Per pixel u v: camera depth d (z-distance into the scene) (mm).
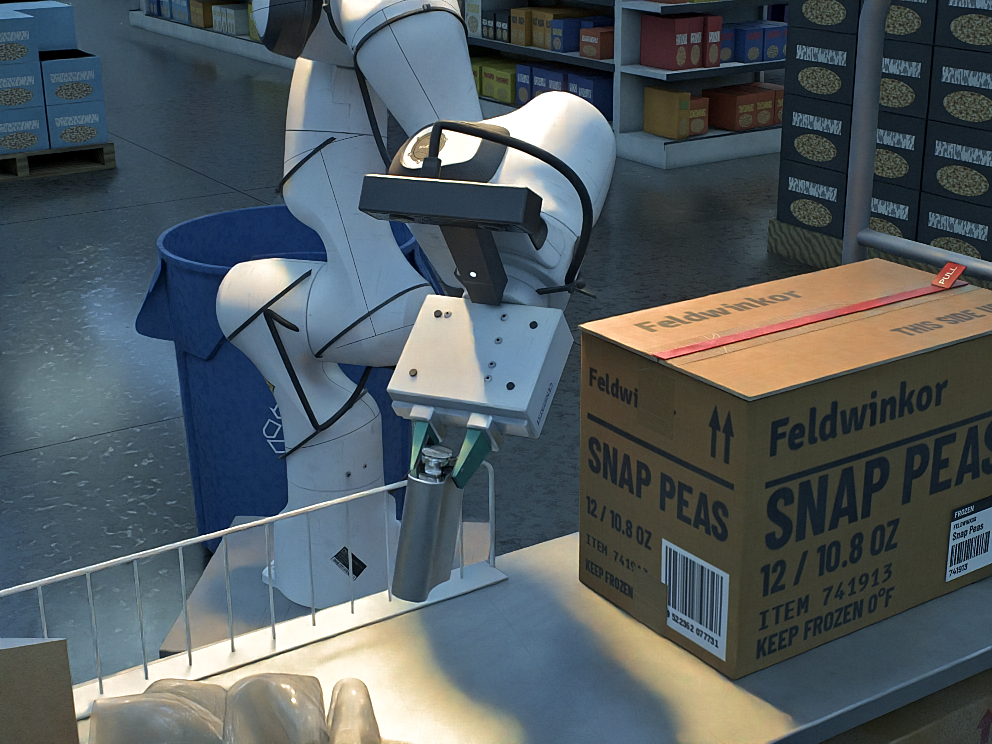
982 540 1400
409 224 1193
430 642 1323
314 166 1560
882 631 1333
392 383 1075
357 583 1678
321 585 1675
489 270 1050
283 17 1446
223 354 3362
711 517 1236
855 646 1309
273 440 3405
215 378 3401
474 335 1079
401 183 1006
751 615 1243
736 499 1205
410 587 1015
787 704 1223
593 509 1381
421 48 1313
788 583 1258
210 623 1651
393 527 1696
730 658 1253
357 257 1562
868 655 1294
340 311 1566
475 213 981
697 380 1215
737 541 1215
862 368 1232
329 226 1562
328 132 1554
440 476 1017
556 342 1068
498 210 975
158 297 3478
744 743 1171
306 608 1681
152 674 1271
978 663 1301
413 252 3493
